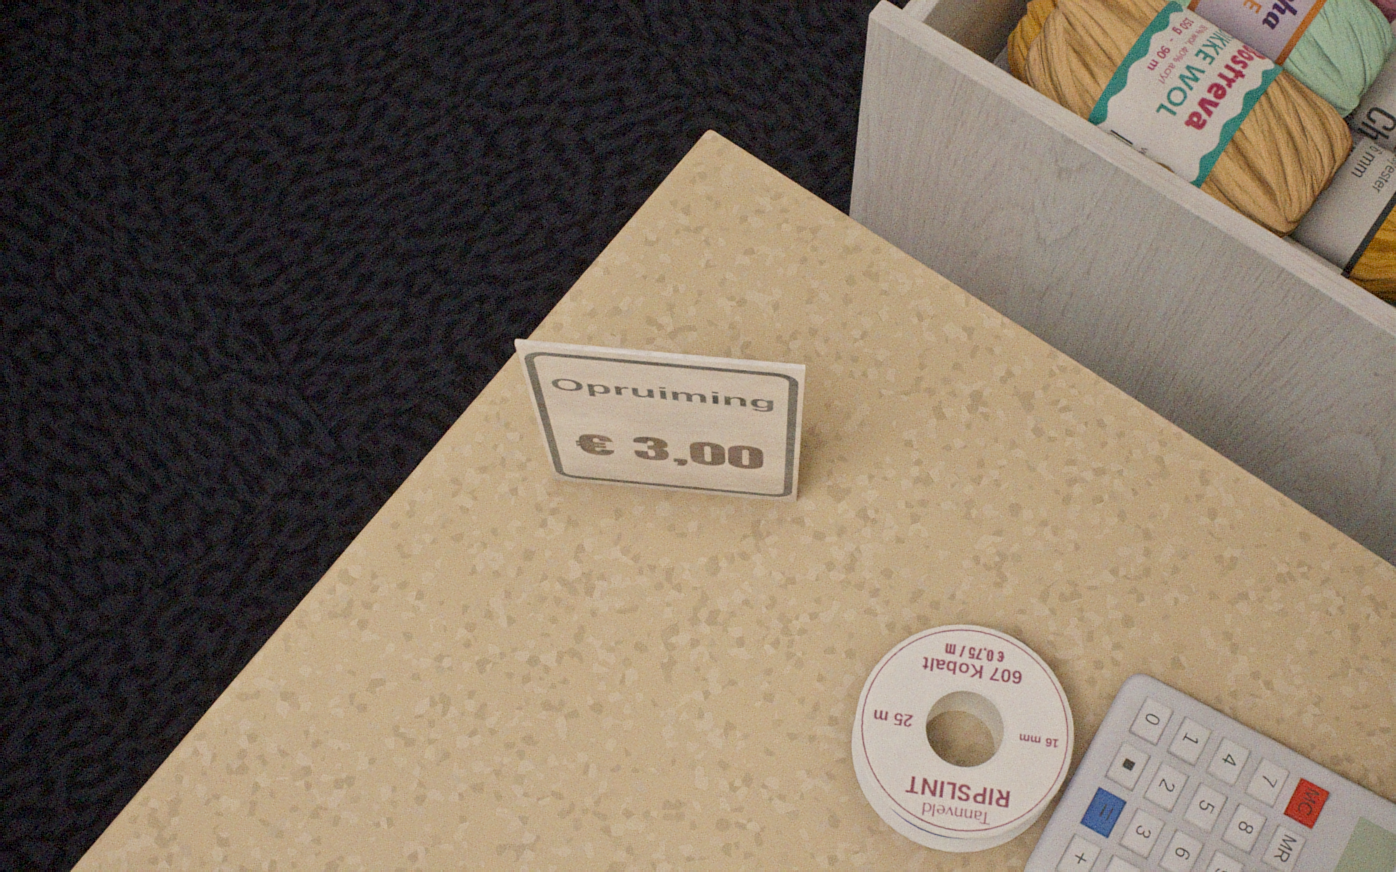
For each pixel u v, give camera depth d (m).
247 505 1.812
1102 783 0.774
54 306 1.898
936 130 1.177
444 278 1.899
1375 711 0.795
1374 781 0.784
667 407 0.748
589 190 1.933
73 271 1.912
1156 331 1.196
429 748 0.799
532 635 0.817
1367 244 1.222
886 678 0.774
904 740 0.764
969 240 1.258
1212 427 1.245
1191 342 1.180
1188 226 1.083
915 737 0.765
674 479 0.825
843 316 0.871
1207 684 0.801
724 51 1.992
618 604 0.821
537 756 0.797
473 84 1.984
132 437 1.841
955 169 1.199
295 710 0.806
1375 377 1.081
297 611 0.823
